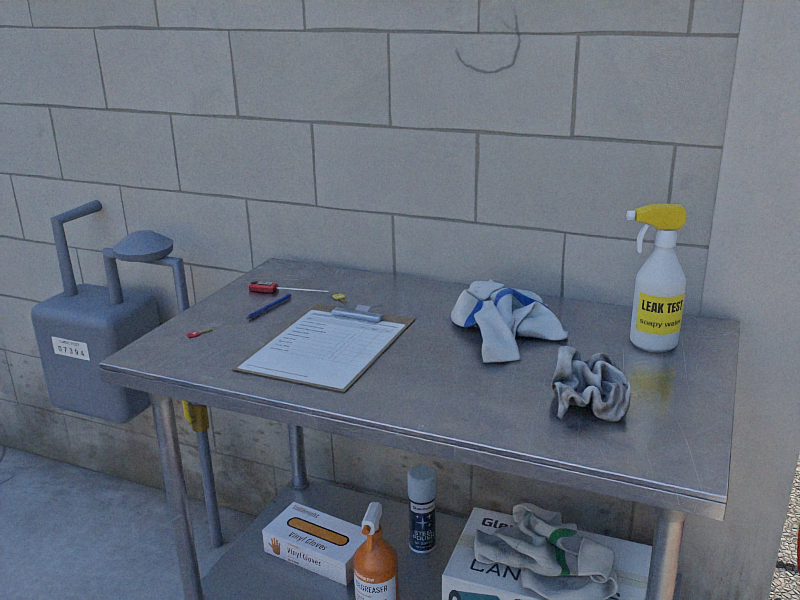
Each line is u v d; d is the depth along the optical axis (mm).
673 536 1187
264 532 1879
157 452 2492
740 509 1765
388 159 1792
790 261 1527
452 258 1822
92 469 2657
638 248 1416
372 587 1662
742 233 1543
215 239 2077
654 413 1266
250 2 1781
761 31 1402
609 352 1465
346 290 1771
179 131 1993
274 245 2009
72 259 2318
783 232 1513
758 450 1697
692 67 1474
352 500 2082
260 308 1687
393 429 1250
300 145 1869
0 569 2228
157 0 1875
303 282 1821
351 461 2181
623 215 1628
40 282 2411
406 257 1869
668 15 1457
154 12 1891
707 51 1454
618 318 1602
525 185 1687
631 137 1564
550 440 1201
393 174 1801
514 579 1610
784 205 1494
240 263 2074
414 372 1409
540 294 1726
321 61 1767
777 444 1675
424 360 1451
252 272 1887
